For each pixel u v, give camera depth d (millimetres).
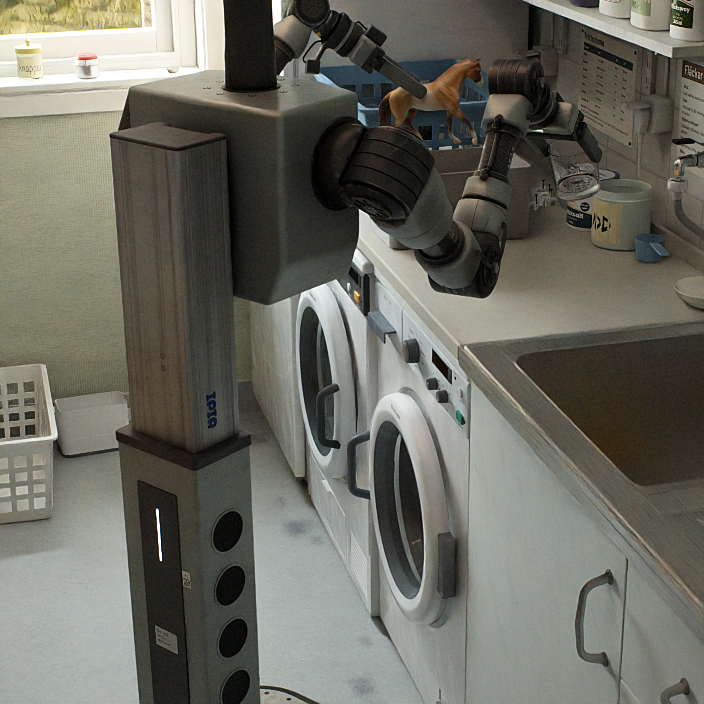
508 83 2258
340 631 3261
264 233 1934
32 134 3941
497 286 2681
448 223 2016
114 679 3100
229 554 2080
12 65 3969
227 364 2005
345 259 2050
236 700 2170
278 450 4136
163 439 2033
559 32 3415
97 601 3394
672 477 2521
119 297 4165
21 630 3283
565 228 3013
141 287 1967
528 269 2770
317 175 1935
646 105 2918
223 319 1978
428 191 1919
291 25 2547
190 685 2138
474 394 2424
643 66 3036
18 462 4078
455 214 2224
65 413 4052
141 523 2095
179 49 4066
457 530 2613
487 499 2416
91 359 4210
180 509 2030
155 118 2007
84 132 3974
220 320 1974
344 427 3182
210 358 1976
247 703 2193
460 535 2598
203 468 1995
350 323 3163
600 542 1959
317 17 2560
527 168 2890
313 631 3263
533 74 2251
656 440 2490
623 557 1889
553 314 2540
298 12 2550
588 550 2004
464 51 3522
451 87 2632
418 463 2662
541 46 3499
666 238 2865
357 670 3119
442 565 2625
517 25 3532
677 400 2476
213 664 2109
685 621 1677
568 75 3426
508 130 2244
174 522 2044
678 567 1732
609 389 2436
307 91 1976
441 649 2800
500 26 3522
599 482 1940
